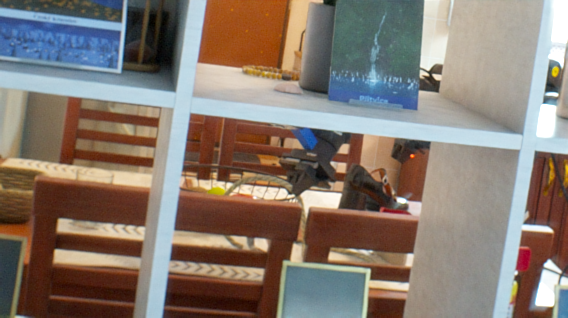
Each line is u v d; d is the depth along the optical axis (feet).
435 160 4.661
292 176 6.753
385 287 6.165
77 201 4.976
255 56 22.901
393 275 5.364
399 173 13.340
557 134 3.844
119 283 5.110
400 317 6.128
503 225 3.752
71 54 3.593
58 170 7.884
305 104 3.676
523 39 3.834
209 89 3.687
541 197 11.788
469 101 4.326
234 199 5.171
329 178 6.718
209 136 8.969
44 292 5.014
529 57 3.751
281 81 4.283
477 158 4.128
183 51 3.409
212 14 22.619
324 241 5.228
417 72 3.957
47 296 5.020
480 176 4.064
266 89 3.938
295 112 3.509
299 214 5.229
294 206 5.230
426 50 13.314
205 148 8.955
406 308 4.754
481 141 3.667
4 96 9.782
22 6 3.601
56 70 3.498
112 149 11.277
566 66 4.432
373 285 6.167
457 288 4.125
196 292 5.203
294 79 4.350
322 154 6.687
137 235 6.471
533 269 5.509
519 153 3.708
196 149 8.958
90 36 3.643
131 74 3.705
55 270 5.030
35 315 5.022
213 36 22.656
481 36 4.299
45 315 5.033
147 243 4.036
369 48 3.917
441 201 4.491
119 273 5.104
